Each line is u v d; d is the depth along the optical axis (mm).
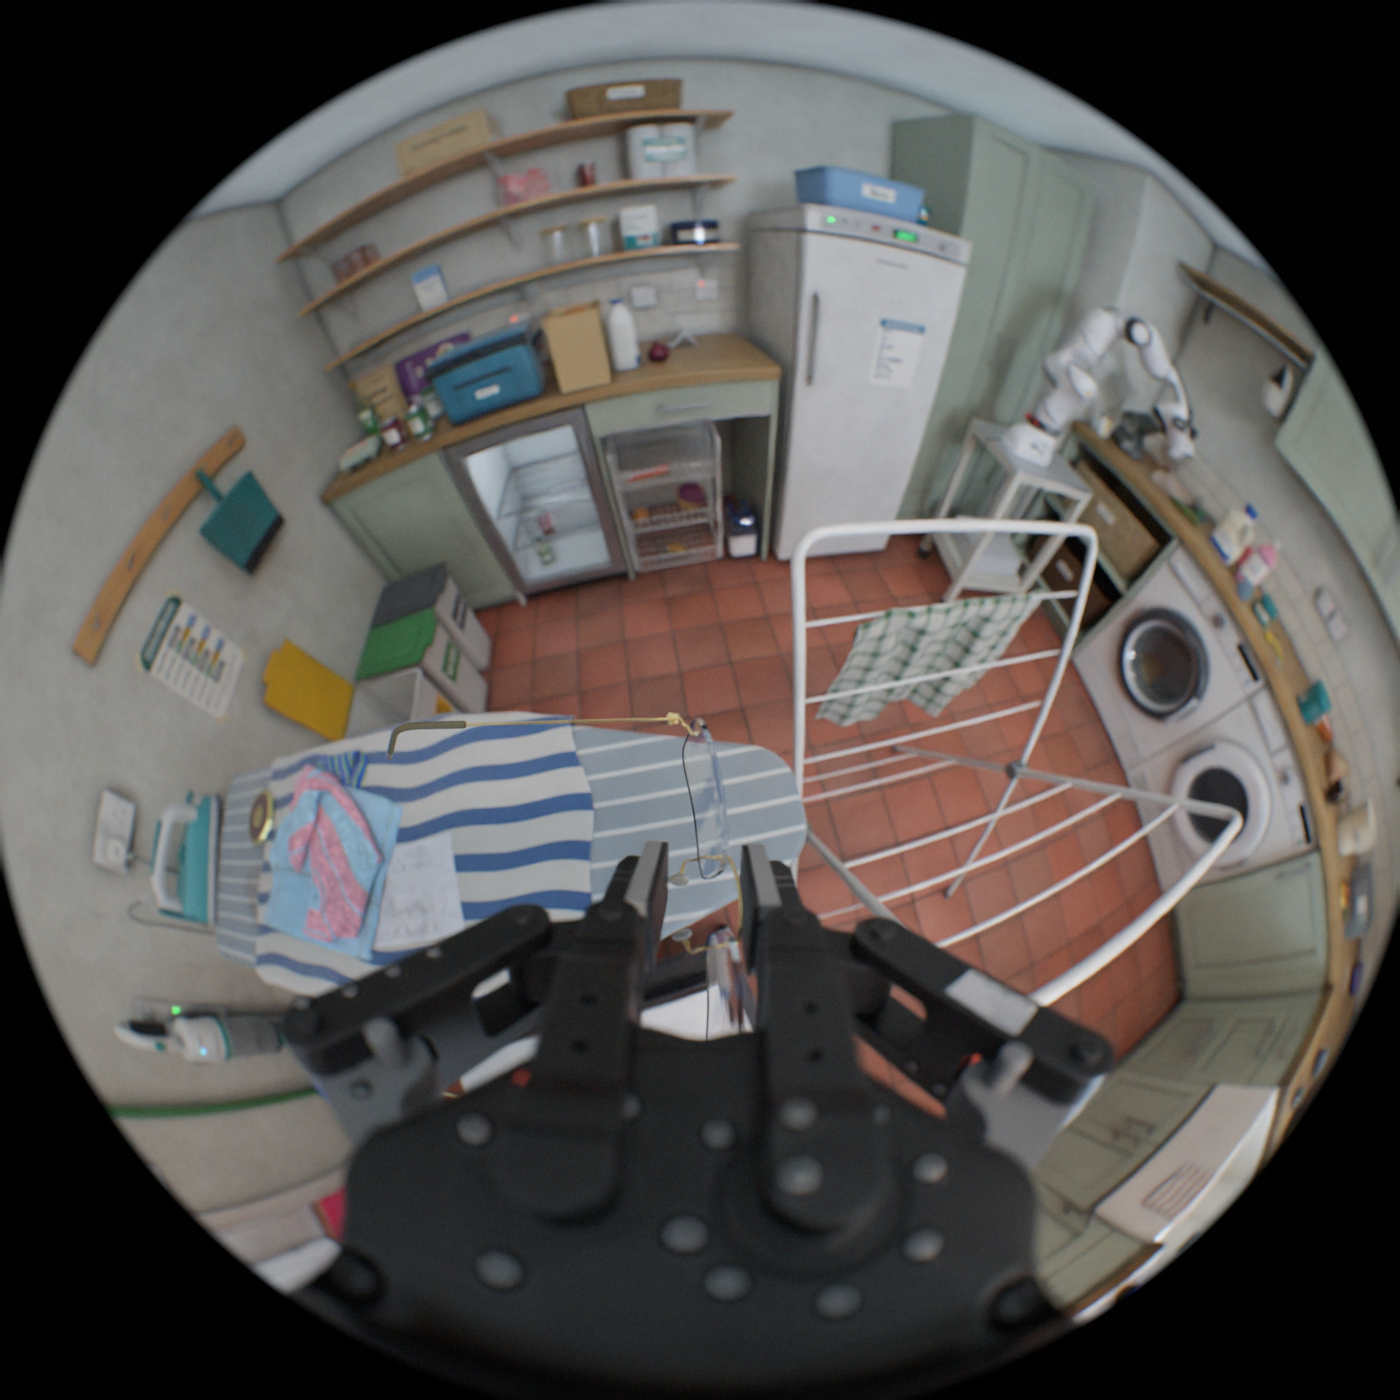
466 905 394
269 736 732
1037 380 1009
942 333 824
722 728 1441
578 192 532
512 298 934
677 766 461
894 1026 65
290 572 829
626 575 1771
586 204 659
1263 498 438
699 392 1051
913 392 1040
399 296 737
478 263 754
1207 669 746
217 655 558
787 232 633
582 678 1564
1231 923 543
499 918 72
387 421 901
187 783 434
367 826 422
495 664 1624
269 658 752
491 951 62
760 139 459
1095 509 1121
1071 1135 481
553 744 479
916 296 719
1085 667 1402
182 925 314
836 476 1365
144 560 284
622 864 112
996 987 51
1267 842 460
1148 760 1082
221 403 383
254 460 591
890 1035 63
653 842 119
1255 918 433
